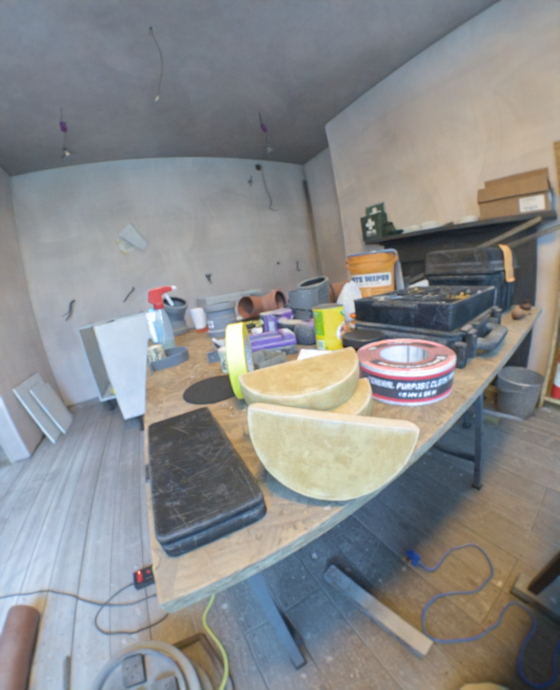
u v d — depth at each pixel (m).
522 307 0.606
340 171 2.210
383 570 0.597
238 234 2.910
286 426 0.184
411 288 0.641
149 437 0.262
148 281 2.532
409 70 1.217
